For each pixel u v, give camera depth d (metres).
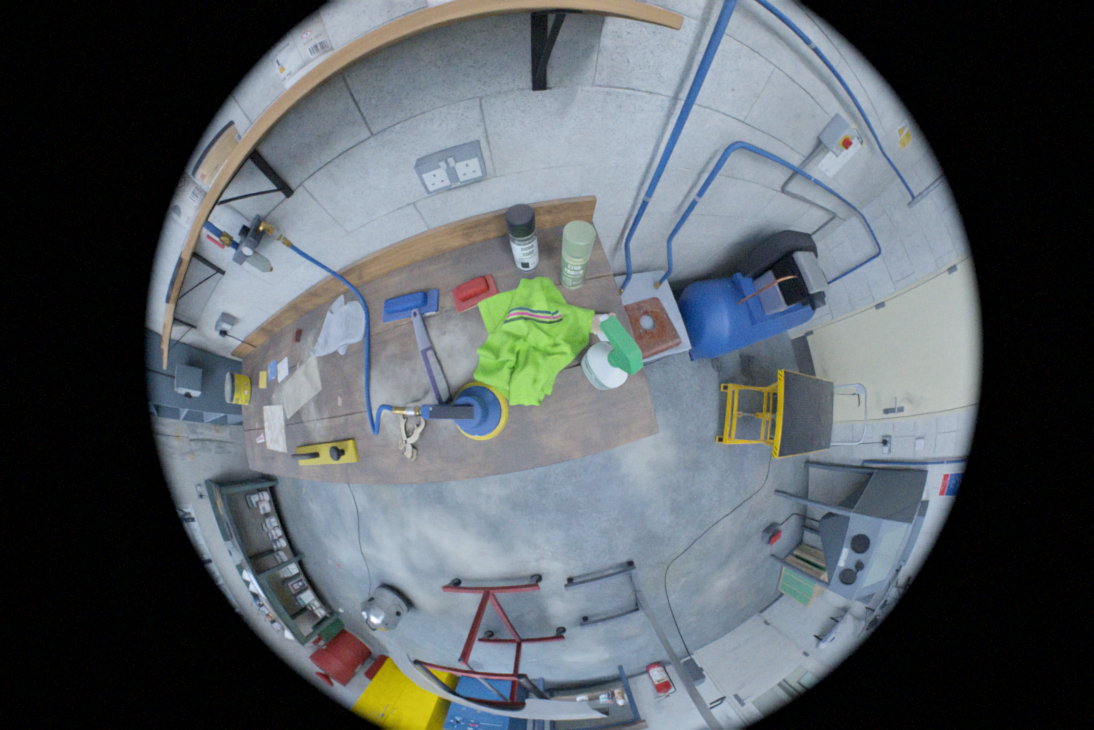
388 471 0.497
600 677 0.760
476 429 0.505
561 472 1.334
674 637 0.937
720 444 1.402
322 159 0.204
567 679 0.749
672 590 1.115
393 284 0.615
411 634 0.801
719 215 0.776
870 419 0.712
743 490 1.321
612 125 0.380
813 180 0.410
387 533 1.123
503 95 0.267
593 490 1.315
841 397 1.047
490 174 0.461
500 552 1.180
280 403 0.489
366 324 0.569
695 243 0.995
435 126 0.286
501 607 0.964
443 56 0.146
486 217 0.562
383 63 0.103
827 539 0.633
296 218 0.276
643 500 1.307
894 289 0.436
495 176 0.476
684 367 1.510
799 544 1.123
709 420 1.438
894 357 0.501
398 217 0.476
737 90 0.224
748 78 0.176
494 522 1.233
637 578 1.069
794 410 0.834
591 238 0.436
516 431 0.548
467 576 1.105
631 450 1.380
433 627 0.889
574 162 0.483
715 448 1.395
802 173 0.396
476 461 0.526
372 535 1.096
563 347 0.566
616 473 1.344
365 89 0.132
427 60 0.141
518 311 0.570
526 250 0.534
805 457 1.378
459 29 0.102
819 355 1.288
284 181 0.171
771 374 1.537
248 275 0.264
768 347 1.588
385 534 1.118
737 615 0.949
